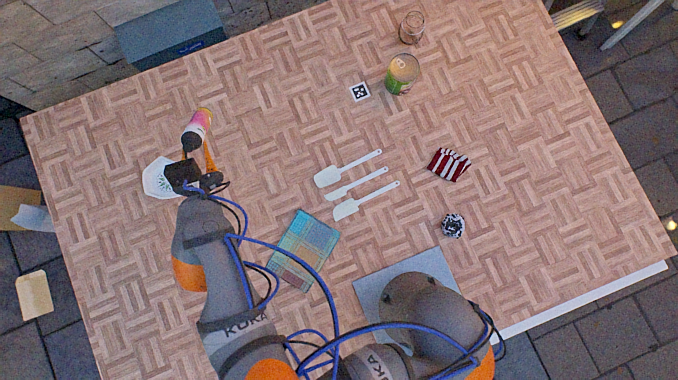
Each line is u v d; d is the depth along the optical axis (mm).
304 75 1366
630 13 2259
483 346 816
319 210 1299
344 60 1373
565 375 1982
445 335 744
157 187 1304
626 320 2019
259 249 1281
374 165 1320
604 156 1322
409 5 1402
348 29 1390
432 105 1349
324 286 750
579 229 1287
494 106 1348
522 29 1388
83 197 1307
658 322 2018
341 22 1394
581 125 1337
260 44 1383
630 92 2192
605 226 1289
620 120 2172
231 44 1383
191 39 1563
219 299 719
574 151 1325
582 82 1359
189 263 762
